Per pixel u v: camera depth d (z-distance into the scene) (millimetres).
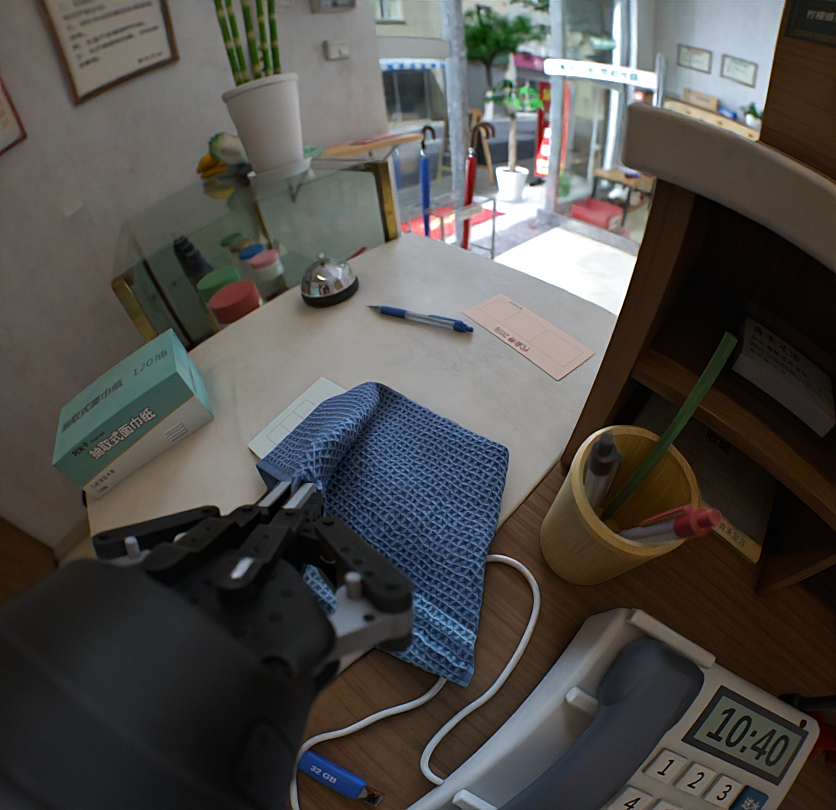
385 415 300
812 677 95
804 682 96
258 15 253
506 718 152
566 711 117
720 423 146
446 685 171
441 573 206
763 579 164
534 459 271
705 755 74
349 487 249
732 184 71
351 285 445
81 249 622
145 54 380
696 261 223
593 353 344
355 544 114
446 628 181
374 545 220
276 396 341
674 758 79
